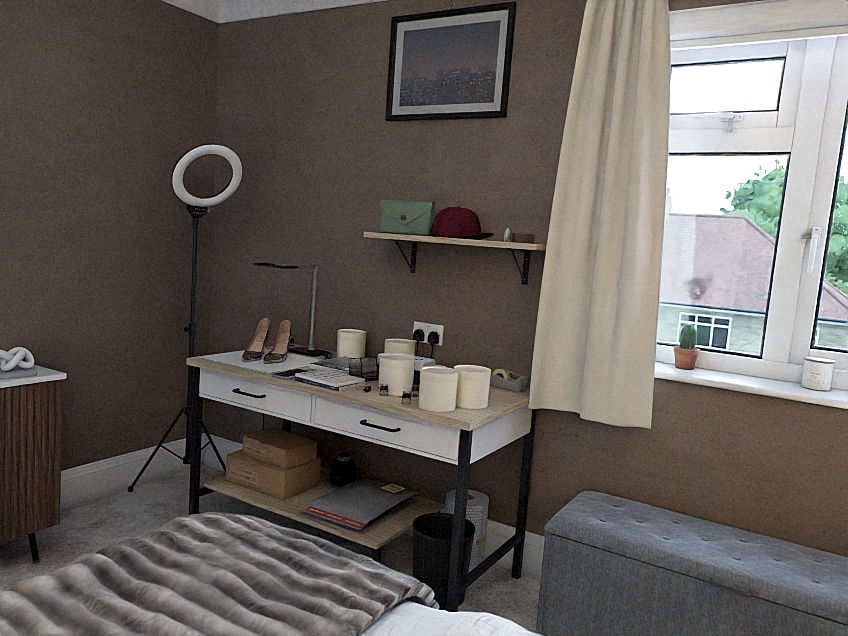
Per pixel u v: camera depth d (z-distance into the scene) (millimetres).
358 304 3069
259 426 3447
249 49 3310
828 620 1792
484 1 2652
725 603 1920
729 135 2392
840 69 2229
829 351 2297
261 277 3372
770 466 2235
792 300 2324
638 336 2327
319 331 3200
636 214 2273
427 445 2197
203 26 3331
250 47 3306
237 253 3447
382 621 1054
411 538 2949
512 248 2433
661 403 2401
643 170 2261
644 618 2042
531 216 2608
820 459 2160
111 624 939
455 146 2759
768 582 1868
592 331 2386
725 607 1920
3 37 2581
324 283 3164
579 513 2212
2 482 2325
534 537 2684
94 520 2911
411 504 2808
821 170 2273
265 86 3272
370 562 1190
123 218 3090
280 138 3245
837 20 2081
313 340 3052
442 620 1057
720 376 2354
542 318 2460
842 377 2264
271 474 2781
